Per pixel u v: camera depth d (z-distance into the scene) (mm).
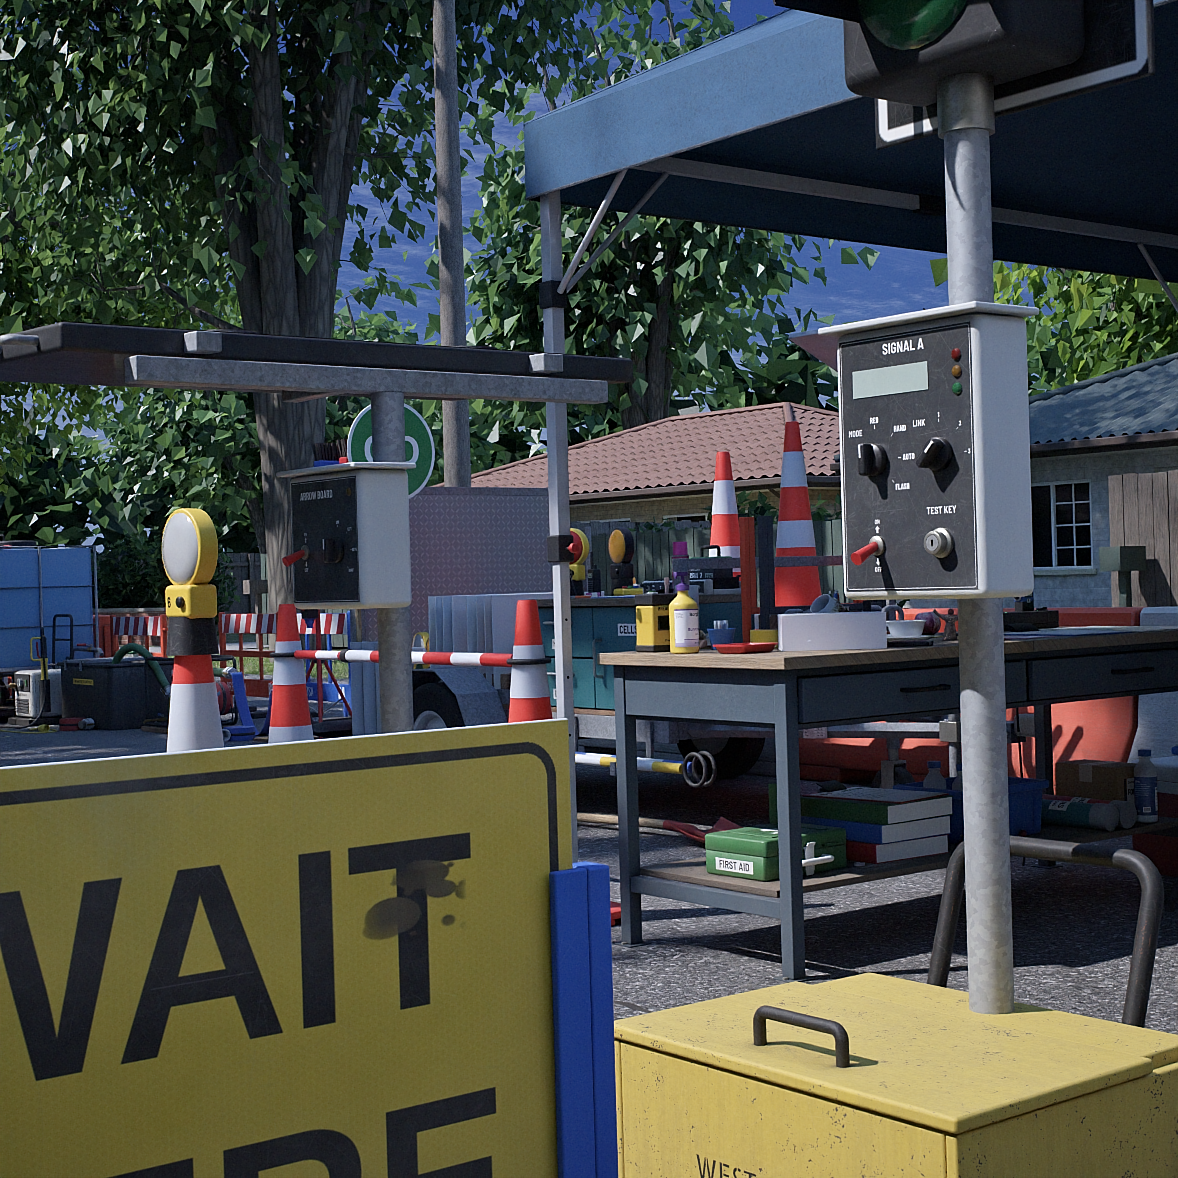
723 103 4210
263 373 2625
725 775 8592
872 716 4510
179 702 3543
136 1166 1151
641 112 4441
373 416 2760
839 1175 1786
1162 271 6526
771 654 4430
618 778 4807
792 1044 1939
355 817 1251
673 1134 1981
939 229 5807
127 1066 1148
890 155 5512
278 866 1215
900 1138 1722
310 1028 1227
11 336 2520
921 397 1988
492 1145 1316
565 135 4678
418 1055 1279
